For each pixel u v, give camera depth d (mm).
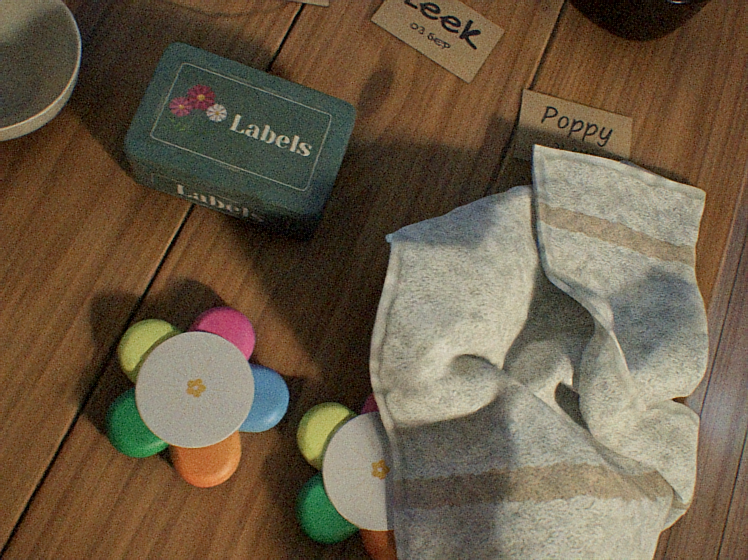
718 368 1453
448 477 507
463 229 543
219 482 519
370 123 636
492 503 477
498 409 496
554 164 625
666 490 572
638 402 543
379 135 634
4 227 561
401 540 513
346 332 580
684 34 718
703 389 1435
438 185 629
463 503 492
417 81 655
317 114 573
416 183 626
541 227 586
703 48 717
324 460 526
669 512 608
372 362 506
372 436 536
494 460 488
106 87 607
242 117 562
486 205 572
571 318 593
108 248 569
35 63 596
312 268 590
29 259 558
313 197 553
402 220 615
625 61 698
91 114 598
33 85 591
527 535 468
